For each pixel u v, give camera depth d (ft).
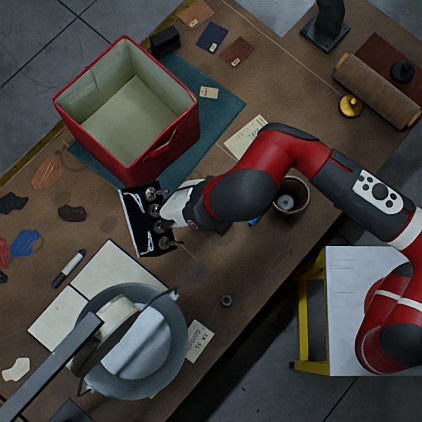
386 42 6.254
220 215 3.374
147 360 4.579
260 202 3.200
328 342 5.755
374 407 8.049
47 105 8.858
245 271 5.572
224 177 3.310
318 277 7.757
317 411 7.995
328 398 8.044
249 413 7.939
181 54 6.089
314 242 5.678
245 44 6.149
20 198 5.618
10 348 5.282
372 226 3.476
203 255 5.587
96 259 5.494
